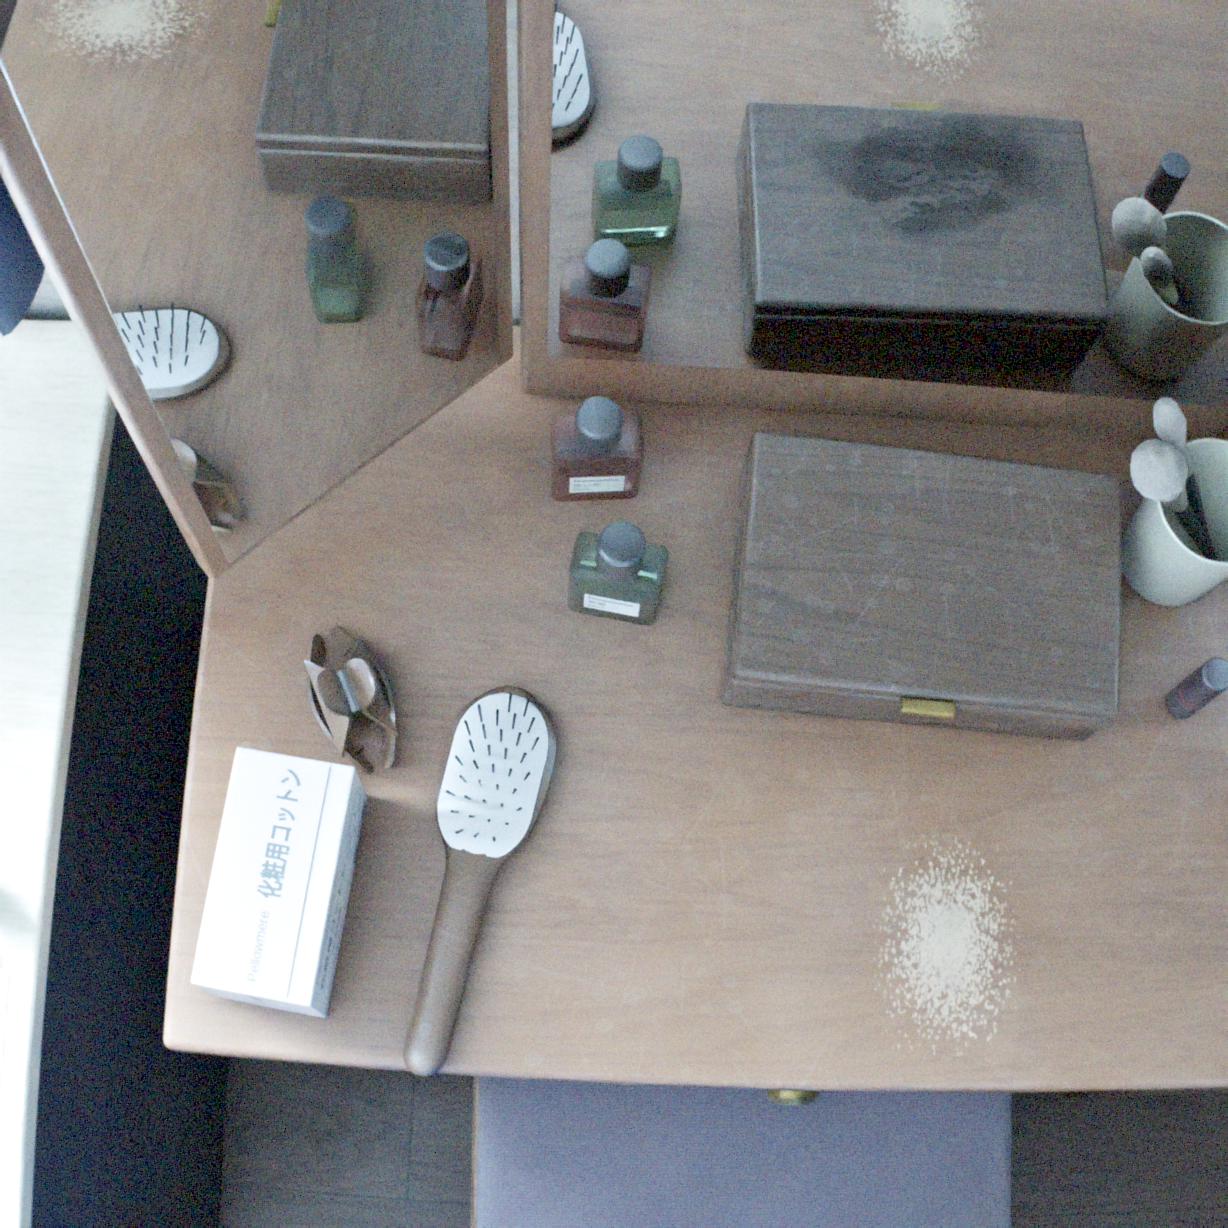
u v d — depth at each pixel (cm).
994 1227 120.6
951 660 95.2
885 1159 122.0
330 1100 163.8
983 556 97.1
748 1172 121.4
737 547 101.3
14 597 103.0
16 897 97.6
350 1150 162.4
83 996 110.6
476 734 98.0
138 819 125.4
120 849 120.2
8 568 103.5
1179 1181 163.9
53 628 102.5
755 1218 120.4
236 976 87.9
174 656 135.3
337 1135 162.8
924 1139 122.5
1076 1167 164.2
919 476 98.4
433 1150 162.8
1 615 102.6
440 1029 92.9
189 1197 145.4
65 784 105.5
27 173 56.0
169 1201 137.1
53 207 58.6
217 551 92.5
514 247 100.9
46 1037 101.7
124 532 117.4
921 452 98.9
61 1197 104.2
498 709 96.7
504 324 95.3
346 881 94.6
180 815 139.9
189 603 139.9
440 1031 92.9
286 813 90.6
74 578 103.5
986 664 95.2
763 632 95.3
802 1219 120.4
